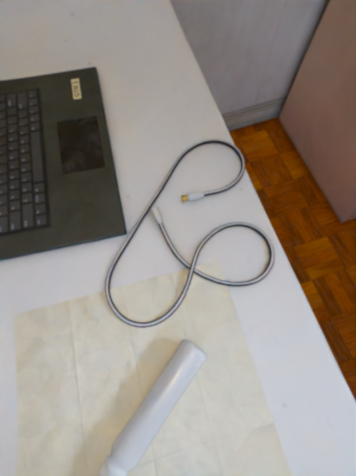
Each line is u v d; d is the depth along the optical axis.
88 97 0.510
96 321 0.385
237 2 0.899
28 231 0.417
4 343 0.377
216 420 0.342
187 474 0.324
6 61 0.565
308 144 1.280
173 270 0.410
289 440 0.335
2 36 0.587
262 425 0.340
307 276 1.149
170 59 0.565
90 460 0.330
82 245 0.425
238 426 0.340
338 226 1.227
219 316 0.385
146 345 0.373
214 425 0.341
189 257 0.417
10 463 0.332
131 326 0.382
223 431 0.338
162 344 0.373
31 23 0.602
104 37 0.589
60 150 0.468
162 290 0.399
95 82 0.523
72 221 0.422
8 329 0.383
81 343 0.375
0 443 0.338
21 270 0.412
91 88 0.518
